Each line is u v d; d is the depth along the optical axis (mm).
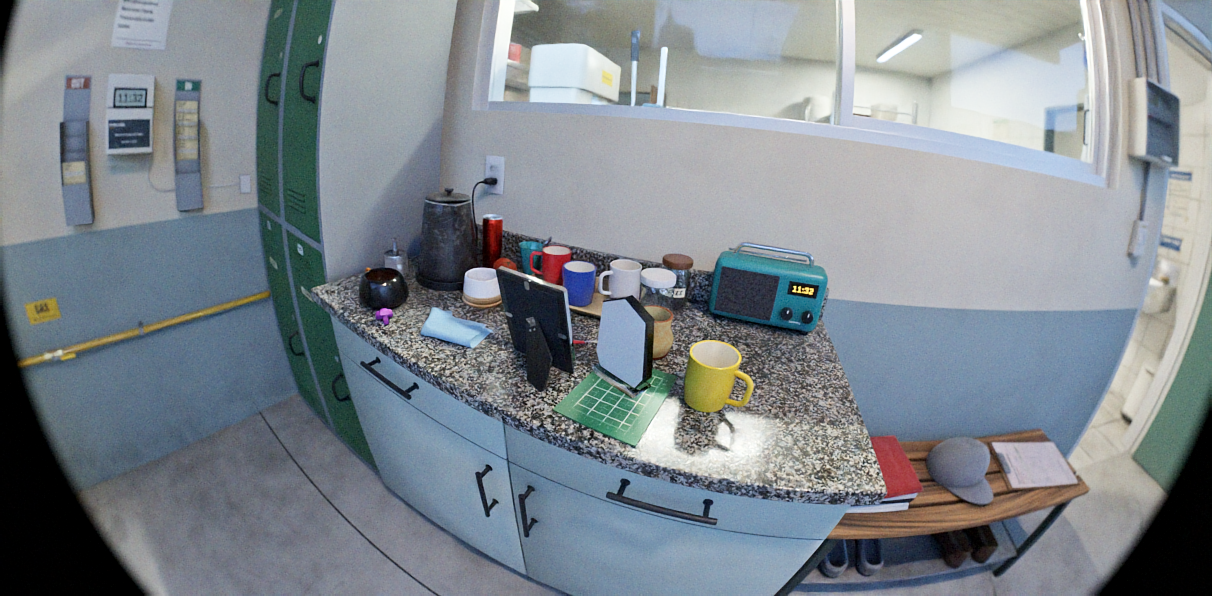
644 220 914
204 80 649
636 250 928
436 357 507
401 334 546
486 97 1099
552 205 999
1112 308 385
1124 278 366
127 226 400
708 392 442
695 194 866
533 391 472
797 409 445
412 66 872
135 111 380
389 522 635
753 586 350
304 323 785
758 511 344
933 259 670
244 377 777
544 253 864
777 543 335
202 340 634
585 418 424
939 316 664
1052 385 483
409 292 712
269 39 778
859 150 726
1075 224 480
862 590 437
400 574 472
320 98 627
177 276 576
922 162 671
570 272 760
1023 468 366
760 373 550
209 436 538
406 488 660
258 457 607
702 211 864
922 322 682
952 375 643
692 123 855
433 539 633
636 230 923
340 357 657
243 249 853
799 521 324
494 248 900
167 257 544
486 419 484
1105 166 438
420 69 903
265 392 855
